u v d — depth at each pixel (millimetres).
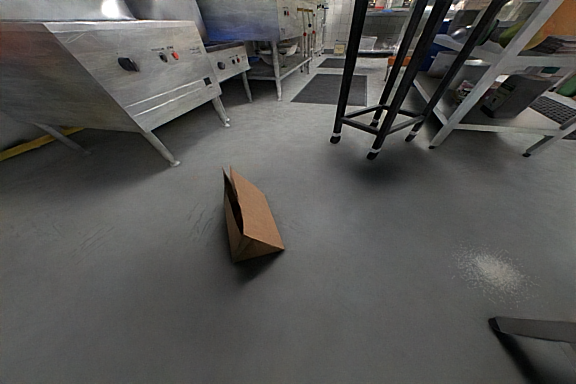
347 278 545
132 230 667
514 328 404
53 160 984
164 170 930
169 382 388
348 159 1006
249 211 518
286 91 1944
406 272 558
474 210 739
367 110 1054
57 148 1000
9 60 556
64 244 625
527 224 689
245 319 470
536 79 801
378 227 678
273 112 1508
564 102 1704
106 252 604
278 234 644
